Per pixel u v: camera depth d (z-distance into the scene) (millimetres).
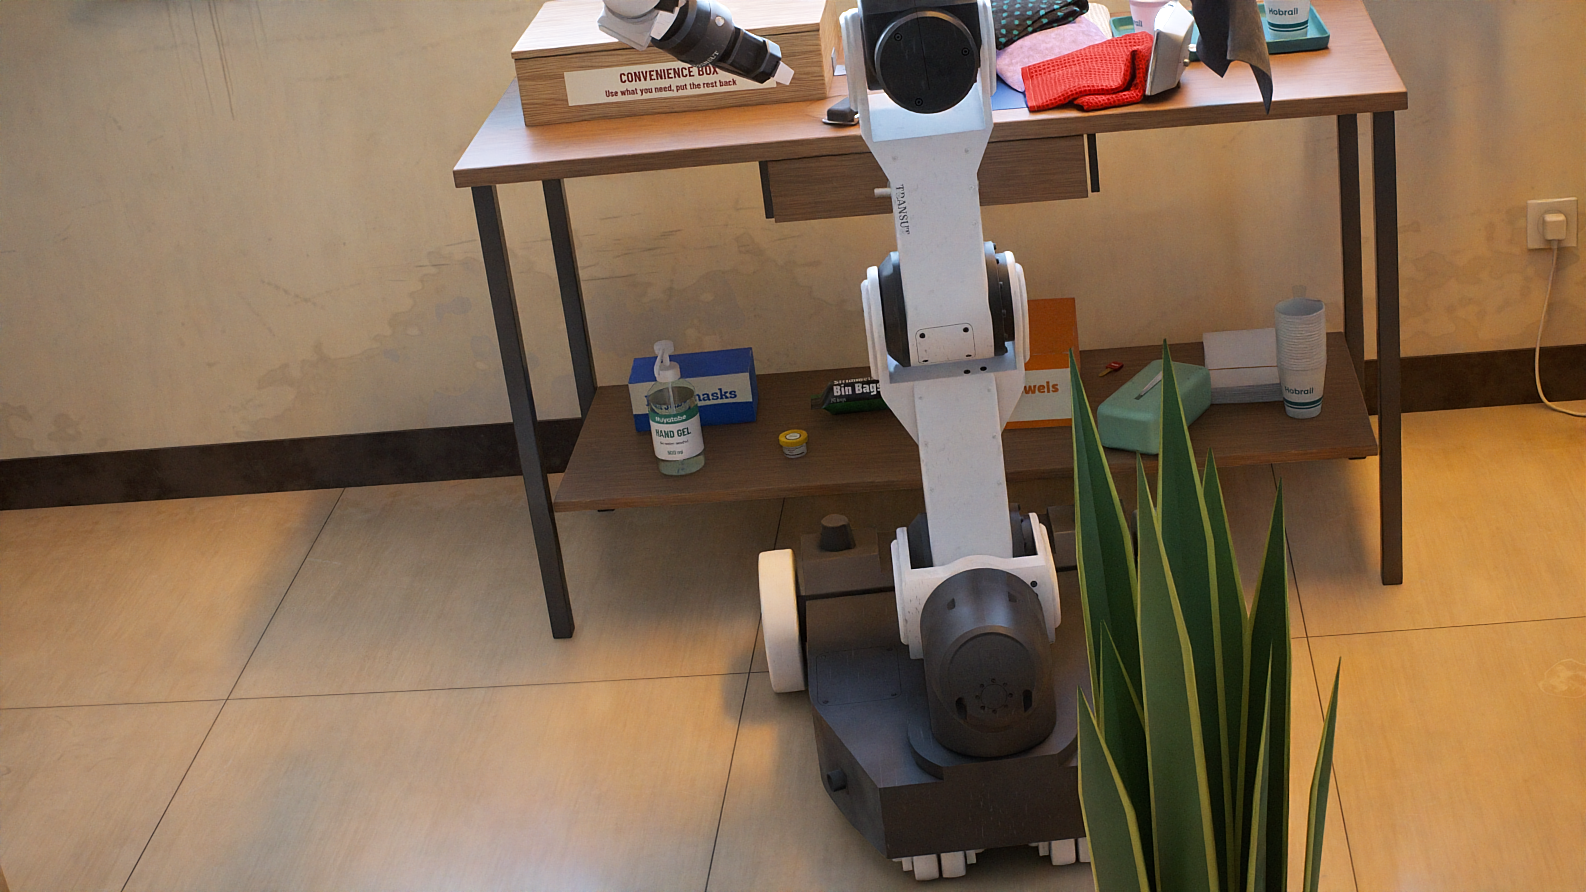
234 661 3645
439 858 3090
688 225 3932
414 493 4129
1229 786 2062
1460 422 3899
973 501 2999
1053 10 3357
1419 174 3789
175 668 3645
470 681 3508
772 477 3517
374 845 3134
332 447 4153
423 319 4043
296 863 3114
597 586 3736
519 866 3054
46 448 4212
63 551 4078
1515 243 3823
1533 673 3176
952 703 2781
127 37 3873
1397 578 3436
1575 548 3470
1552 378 3908
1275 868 2055
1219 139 3794
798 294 3967
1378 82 3150
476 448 4130
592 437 3723
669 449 3534
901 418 3013
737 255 3947
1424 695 3163
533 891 2999
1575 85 3704
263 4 3831
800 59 3337
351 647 3645
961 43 2582
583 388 3883
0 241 4048
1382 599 3409
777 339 4004
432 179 3935
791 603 3265
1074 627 3110
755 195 3901
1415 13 3680
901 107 2606
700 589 3688
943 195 2852
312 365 4097
